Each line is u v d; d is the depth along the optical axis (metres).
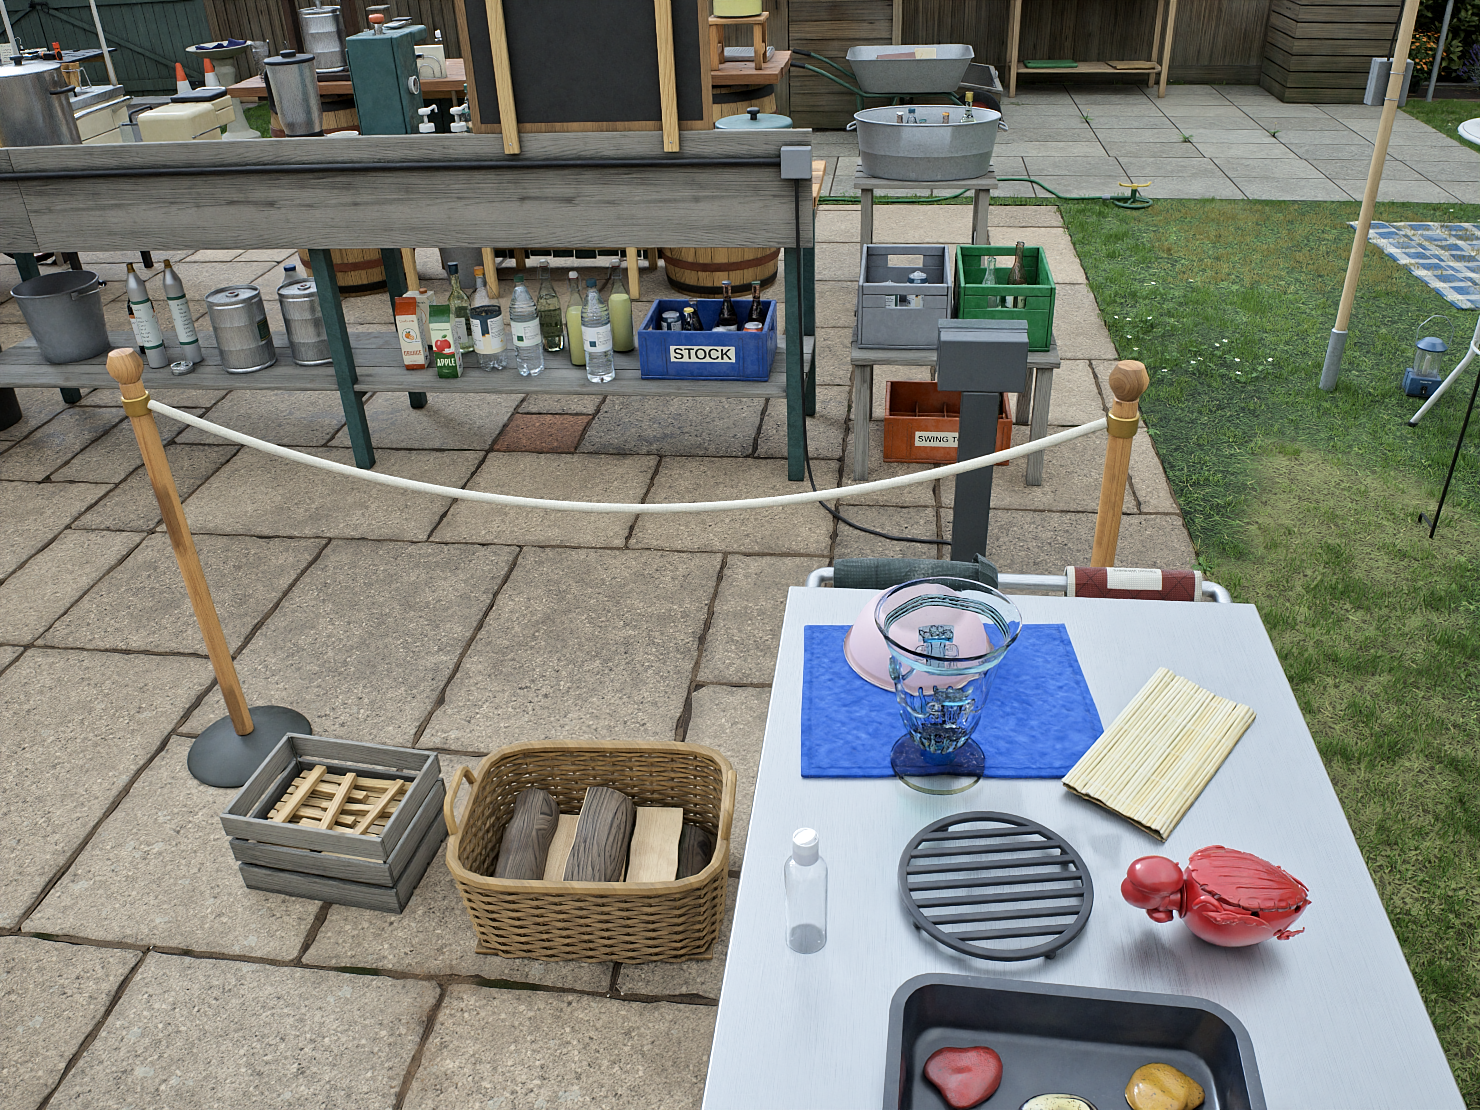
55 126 3.496
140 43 10.237
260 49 10.095
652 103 3.070
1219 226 5.875
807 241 3.205
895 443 3.702
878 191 6.637
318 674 2.872
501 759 2.276
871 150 4.859
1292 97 8.539
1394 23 8.202
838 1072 0.923
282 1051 1.950
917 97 8.065
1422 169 6.800
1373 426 3.846
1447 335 4.532
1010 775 1.206
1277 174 6.752
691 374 3.600
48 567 3.361
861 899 1.077
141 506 3.668
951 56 7.621
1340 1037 0.928
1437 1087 0.885
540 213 3.256
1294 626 2.881
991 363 2.784
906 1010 0.922
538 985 2.057
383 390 3.673
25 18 10.228
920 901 1.049
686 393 3.549
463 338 3.843
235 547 3.423
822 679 1.356
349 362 3.646
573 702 2.746
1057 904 1.062
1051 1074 0.912
